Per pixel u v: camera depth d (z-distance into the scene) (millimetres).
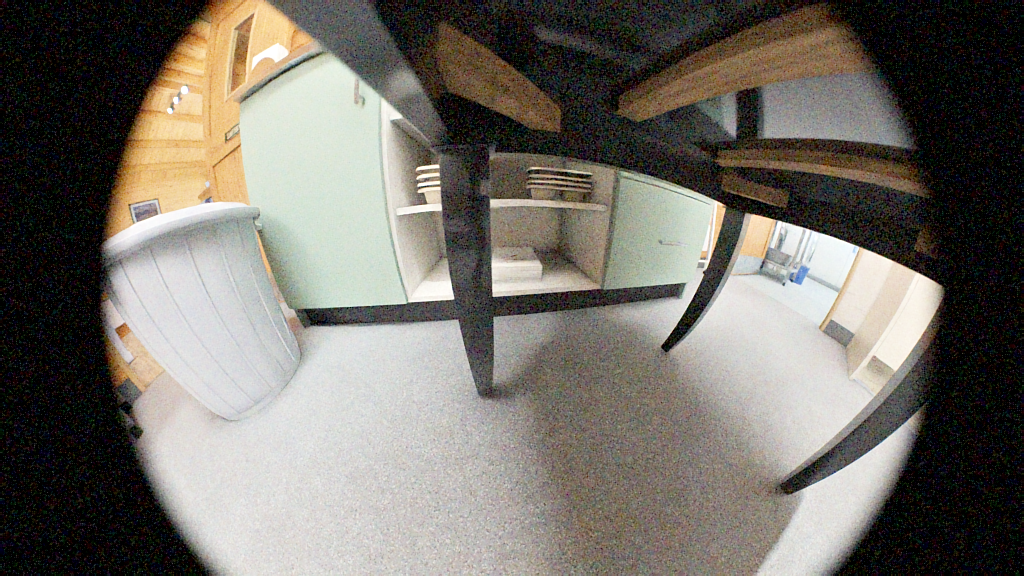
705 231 566
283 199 267
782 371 268
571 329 575
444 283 597
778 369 281
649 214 496
